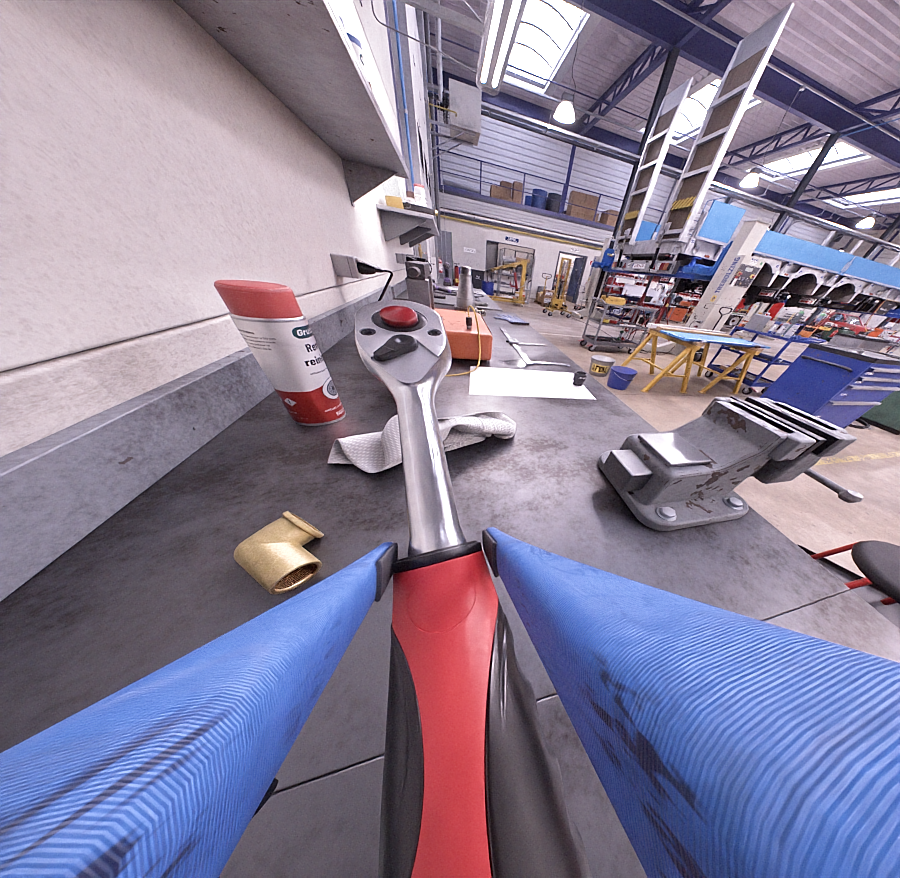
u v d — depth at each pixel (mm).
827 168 12098
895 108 8248
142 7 320
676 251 4793
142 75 316
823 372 2131
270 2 332
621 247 6299
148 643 182
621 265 6319
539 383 712
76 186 255
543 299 9252
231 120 447
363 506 301
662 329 3039
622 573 275
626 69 8385
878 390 2191
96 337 265
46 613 188
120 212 289
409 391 104
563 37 8167
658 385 3370
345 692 175
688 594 266
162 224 331
